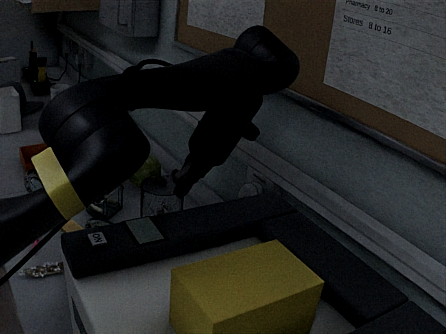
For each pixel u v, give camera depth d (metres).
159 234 0.604
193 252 0.628
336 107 0.700
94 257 0.546
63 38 2.235
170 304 0.484
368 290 0.534
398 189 0.635
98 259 0.548
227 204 0.699
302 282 0.463
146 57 1.331
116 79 0.480
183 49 1.127
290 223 0.665
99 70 1.749
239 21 0.881
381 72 0.610
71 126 0.425
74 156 0.424
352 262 0.587
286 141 0.842
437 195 0.576
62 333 0.709
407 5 0.548
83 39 1.807
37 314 0.739
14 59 1.984
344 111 0.687
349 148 0.709
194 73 0.538
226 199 1.060
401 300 0.519
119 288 0.542
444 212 0.569
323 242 0.626
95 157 0.418
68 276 0.577
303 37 0.736
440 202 0.573
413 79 0.565
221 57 0.572
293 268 0.484
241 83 0.584
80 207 0.441
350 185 0.719
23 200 0.405
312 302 0.472
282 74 0.627
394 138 0.611
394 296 0.525
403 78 0.579
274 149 0.877
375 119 0.636
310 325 0.493
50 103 0.436
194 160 0.778
